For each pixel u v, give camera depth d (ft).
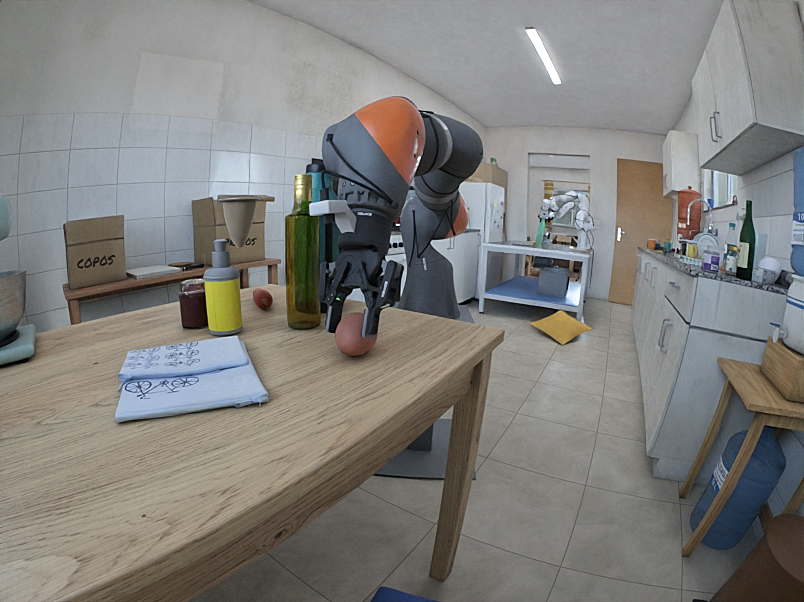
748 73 1.990
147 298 5.446
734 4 1.717
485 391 2.187
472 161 2.703
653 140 12.313
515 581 2.511
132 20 3.580
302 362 1.561
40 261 3.540
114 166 4.390
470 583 2.553
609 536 2.839
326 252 2.145
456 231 4.014
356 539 3.138
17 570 0.261
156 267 5.084
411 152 1.613
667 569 2.111
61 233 3.807
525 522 3.307
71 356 1.316
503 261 17.959
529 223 28.675
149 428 0.916
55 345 1.410
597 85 9.074
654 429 3.724
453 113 13.891
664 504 3.070
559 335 9.407
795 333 1.717
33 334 1.311
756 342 2.652
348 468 1.171
